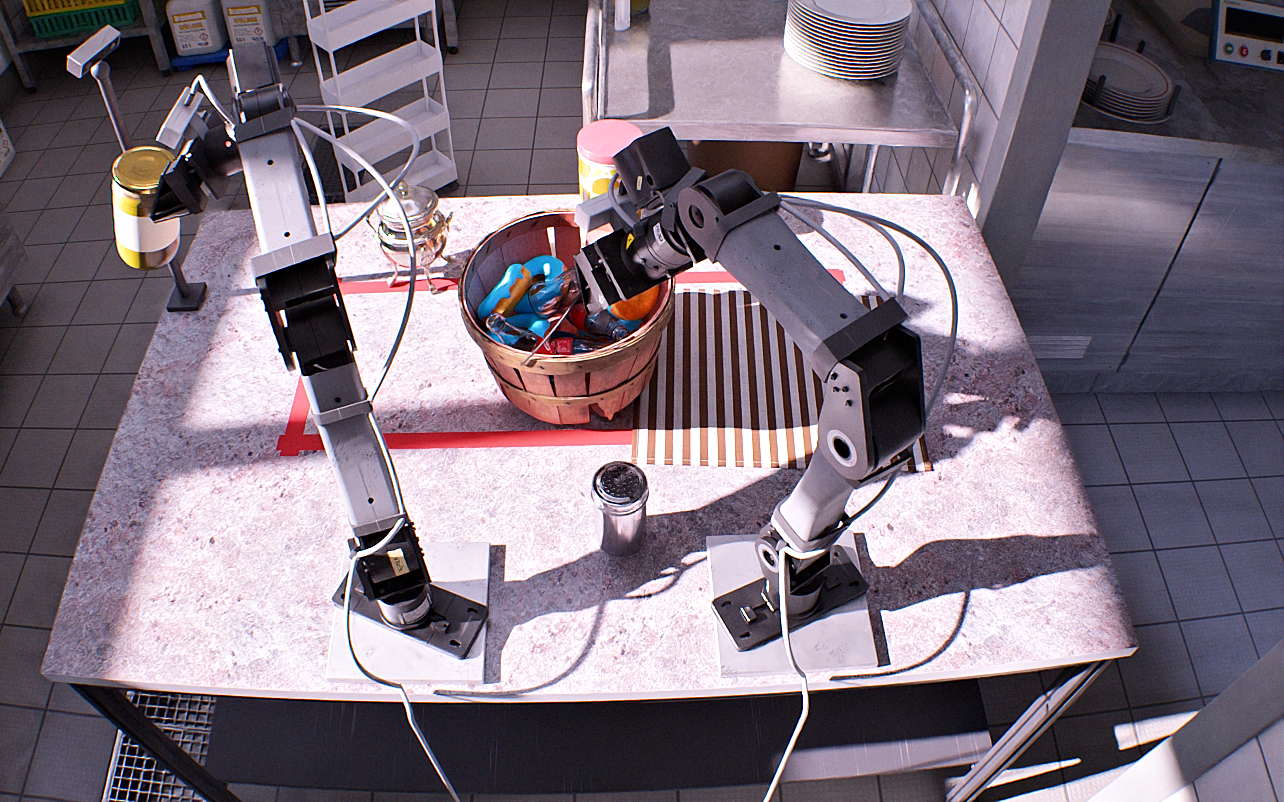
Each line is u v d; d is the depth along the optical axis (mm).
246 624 1094
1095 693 1853
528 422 1325
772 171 2651
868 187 2453
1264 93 1871
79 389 2334
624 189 1023
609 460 1286
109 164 3046
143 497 1210
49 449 2192
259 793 1661
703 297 1499
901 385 828
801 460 1290
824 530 995
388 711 1575
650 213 1643
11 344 2440
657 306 1328
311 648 1079
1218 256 1968
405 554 1010
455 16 3423
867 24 1711
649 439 1307
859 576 1149
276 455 1270
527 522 1215
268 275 881
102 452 2196
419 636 1076
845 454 830
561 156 3058
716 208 843
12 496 2085
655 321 1200
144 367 1372
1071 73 1471
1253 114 1795
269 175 903
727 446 1303
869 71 1789
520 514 1223
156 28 3291
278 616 1105
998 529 1224
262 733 1526
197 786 1389
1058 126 1555
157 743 1251
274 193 899
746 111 1718
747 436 1315
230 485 1232
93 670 1031
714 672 1083
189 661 1053
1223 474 2254
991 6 1632
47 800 1592
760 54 1870
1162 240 1932
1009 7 1548
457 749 1536
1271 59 1820
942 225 1653
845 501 972
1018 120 1547
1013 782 1726
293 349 925
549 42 3586
